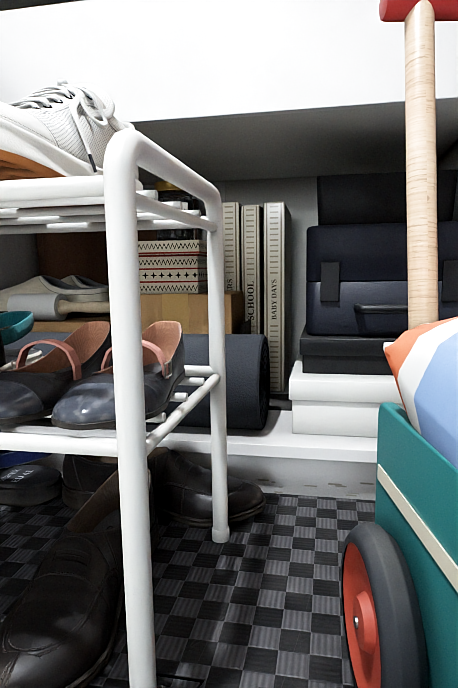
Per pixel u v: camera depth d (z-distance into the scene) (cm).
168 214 36.2
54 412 33.0
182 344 47.7
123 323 28.9
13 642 36.9
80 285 113.2
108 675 38.6
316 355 76.8
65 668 36.0
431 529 29.5
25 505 66.4
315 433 74.2
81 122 38.6
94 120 39.7
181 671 38.9
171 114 66.2
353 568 38.7
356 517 62.4
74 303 93.3
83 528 52.3
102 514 56.4
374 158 97.9
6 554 55.4
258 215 96.2
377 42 60.2
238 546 56.3
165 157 33.7
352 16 60.3
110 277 28.9
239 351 72.4
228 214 96.9
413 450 32.2
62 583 41.8
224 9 62.9
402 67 60.1
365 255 75.0
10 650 36.2
